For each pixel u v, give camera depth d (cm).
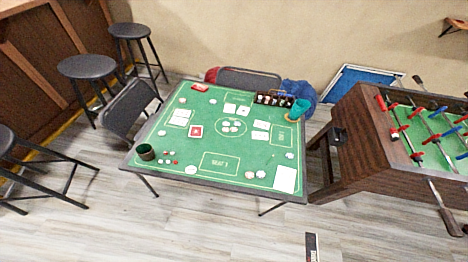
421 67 193.3
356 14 163.4
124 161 91.2
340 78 215.0
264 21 179.6
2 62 127.0
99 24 190.8
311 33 181.9
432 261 142.3
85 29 177.5
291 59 208.4
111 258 121.6
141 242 128.6
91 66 126.9
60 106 173.4
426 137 114.2
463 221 165.2
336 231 147.4
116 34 156.4
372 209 162.3
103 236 128.4
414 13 157.0
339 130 129.1
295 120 120.8
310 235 143.4
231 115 118.4
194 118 113.4
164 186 154.6
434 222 161.5
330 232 146.5
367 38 178.0
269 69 224.1
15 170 132.6
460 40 168.2
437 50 177.8
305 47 194.4
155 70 251.6
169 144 99.8
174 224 137.7
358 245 143.0
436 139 101.4
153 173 89.0
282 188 90.6
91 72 122.8
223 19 184.2
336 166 186.3
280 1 164.0
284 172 96.3
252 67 225.6
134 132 184.9
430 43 173.8
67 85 175.5
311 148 189.0
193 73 248.4
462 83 201.2
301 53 200.6
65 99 177.6
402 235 151.6
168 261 123.7
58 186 145.5
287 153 103.2
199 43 210.1
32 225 128.3
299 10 167.4
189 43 212.1
